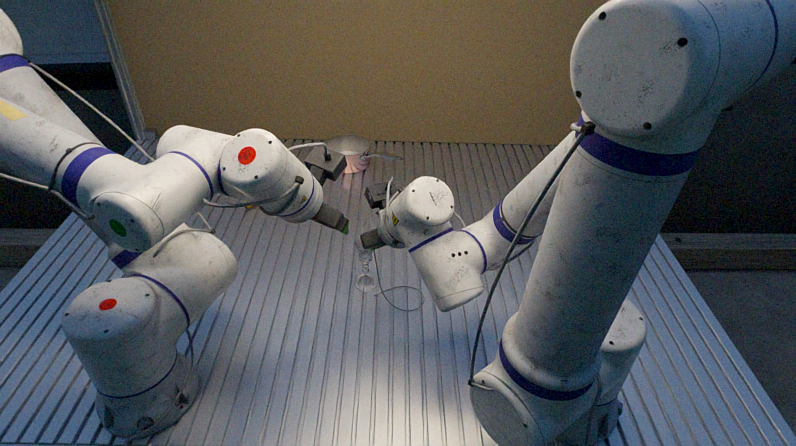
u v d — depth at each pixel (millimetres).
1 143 724
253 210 1629
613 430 1038
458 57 1825
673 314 1314
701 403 1095
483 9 1724
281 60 1835
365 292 1359
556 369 735
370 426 1045
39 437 1004
